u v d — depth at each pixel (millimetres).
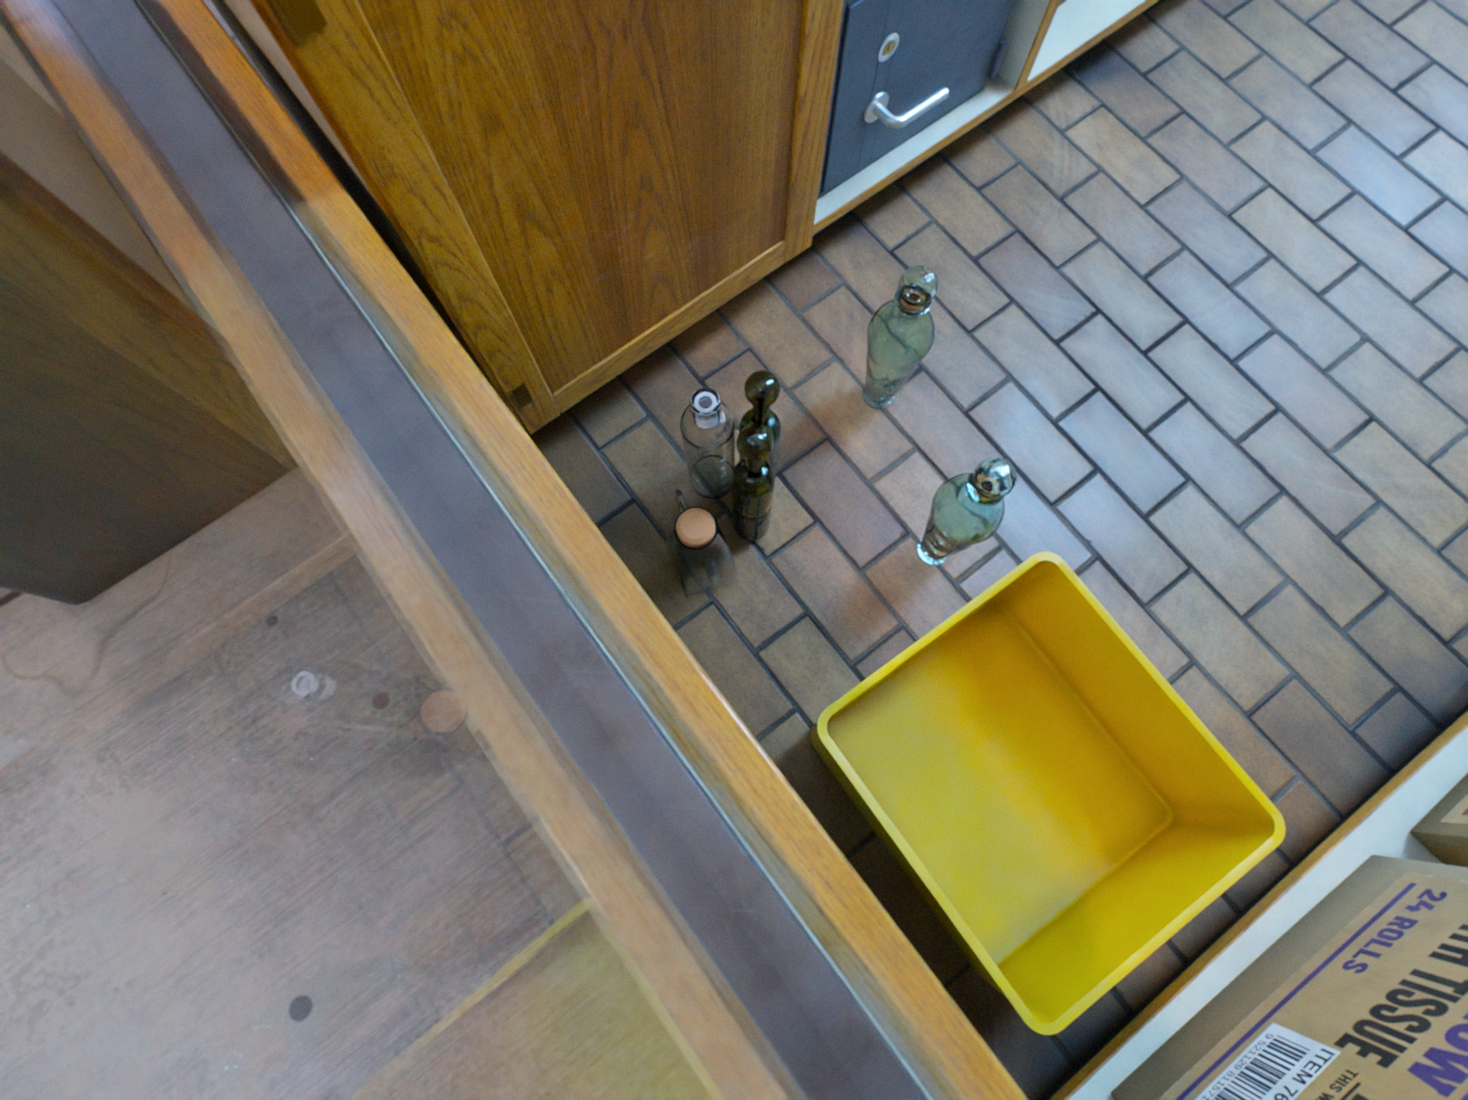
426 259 756
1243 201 1366
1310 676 1144
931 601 1182
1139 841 1082
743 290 1204
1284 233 1348
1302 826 1089
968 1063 472
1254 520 1210
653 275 1028
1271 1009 846
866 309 1318
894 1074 432
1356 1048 735
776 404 1272
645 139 821
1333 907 925
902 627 1171
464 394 597
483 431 588
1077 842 1083
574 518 569
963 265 1339
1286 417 1255
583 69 703
